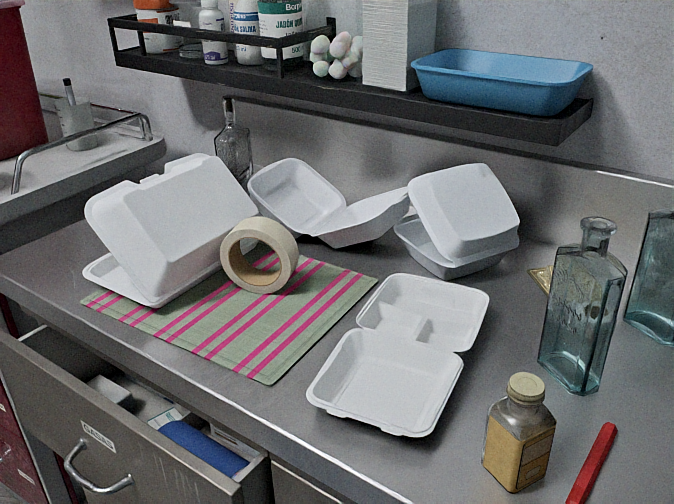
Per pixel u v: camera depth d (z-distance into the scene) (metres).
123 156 1.191
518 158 0.901
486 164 0.936
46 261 0.918
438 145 0.972
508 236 0.825
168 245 0.764
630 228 0.847
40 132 1.248
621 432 0.597
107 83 1.471
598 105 0.827
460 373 0.677
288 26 0.973
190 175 0.833
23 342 0.955
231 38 0.980
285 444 0.613
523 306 0.786
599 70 0.807
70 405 0.850
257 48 1.042
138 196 0.770
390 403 0.637
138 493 0.836
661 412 0.618
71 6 1.428
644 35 0.760
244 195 0.873
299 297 0.812
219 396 0.655
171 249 0.764
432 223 0.812
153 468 0.764
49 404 0.903
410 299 0.802
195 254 0.791
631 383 0.656
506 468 0.529
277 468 0.700
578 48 0.811
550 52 0.835
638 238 0.846
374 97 0.865
